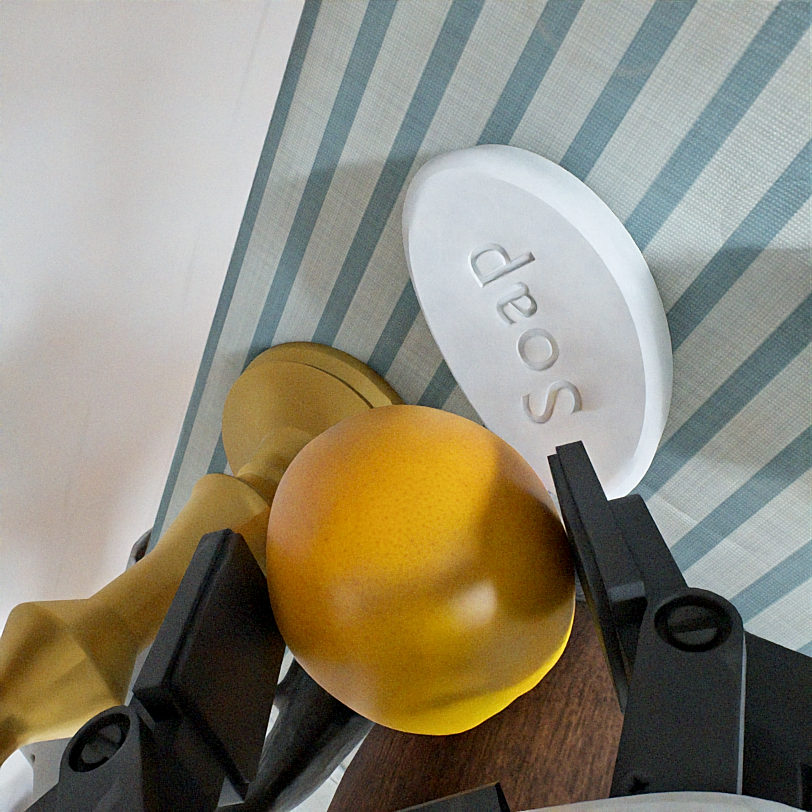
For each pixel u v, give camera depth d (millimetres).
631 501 114
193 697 103
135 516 771
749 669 81
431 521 112
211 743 108
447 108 170
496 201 143
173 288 543
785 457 164
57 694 140
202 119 446
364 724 258
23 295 411
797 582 175
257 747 118
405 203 153
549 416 161
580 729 137
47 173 369
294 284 218
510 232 146
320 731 247
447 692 111
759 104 138
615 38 145
